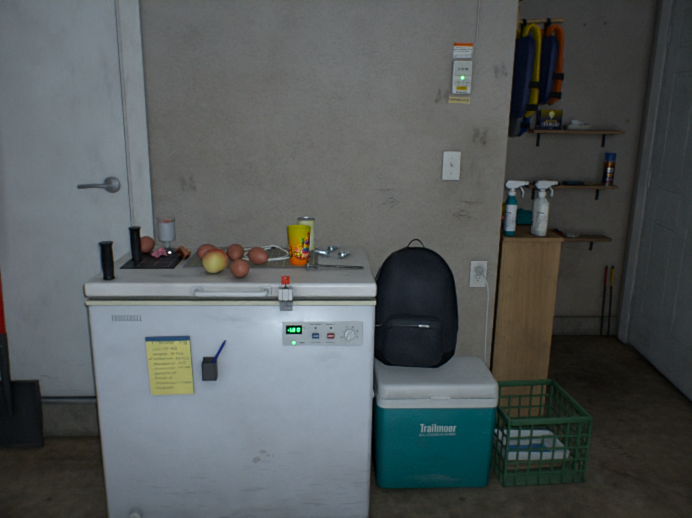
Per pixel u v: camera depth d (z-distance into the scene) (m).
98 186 2.261
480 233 2.437
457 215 2.414
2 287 2.402
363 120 2.307
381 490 2.218
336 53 2.243
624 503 2.166
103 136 2.278
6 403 2.409
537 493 2.215
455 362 2.336
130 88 2.228
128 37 2.185
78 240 2.370
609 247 3.713
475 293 2.499
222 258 1.886
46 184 2.312
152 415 1.890
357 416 1.923
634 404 2.912
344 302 1.826
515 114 2.365
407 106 2.302
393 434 2.171
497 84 2.297
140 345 1.832
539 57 2.278
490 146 2.353
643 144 3.510
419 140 2.335
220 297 1.818
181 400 1.882
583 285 3.766
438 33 2.242
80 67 2.215
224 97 2.263
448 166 2.359
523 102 2.295
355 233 2.414
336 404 1.910
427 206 2.400
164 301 1.800
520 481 2.278
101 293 1.782
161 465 1.934
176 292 1.792
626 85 3.478
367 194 2.377
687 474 2.349
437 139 2.337
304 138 2.313
